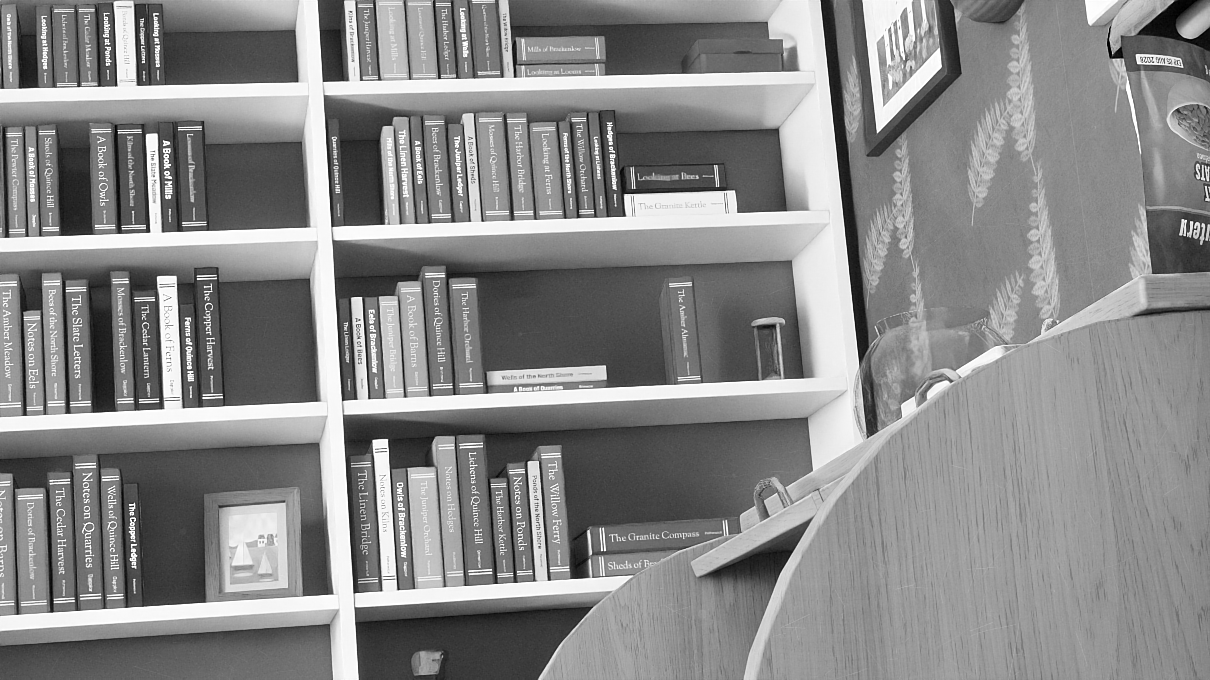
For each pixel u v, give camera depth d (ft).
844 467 7.954
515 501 11.808
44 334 11.548
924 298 11.334
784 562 9.309
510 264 12.664
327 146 12.096
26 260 11.722
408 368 11.843
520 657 12.377
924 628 5.246
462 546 11.734
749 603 9.248
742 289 13.039
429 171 12.076
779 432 12.899
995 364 5.412
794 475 12.862
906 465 5.321
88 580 11.316
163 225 11.777
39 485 12.120
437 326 11.912
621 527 11.826
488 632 12.375
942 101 10.947
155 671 12.024
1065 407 5.421
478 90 12.139
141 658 12.025
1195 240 5.779
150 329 11.626
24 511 11.330
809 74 12.492
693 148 13.166
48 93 11.728
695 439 12.805
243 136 12.576
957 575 5.287
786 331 13.032
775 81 12.448
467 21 12.280
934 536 5.297
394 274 12.671
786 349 13.010
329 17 12.735
